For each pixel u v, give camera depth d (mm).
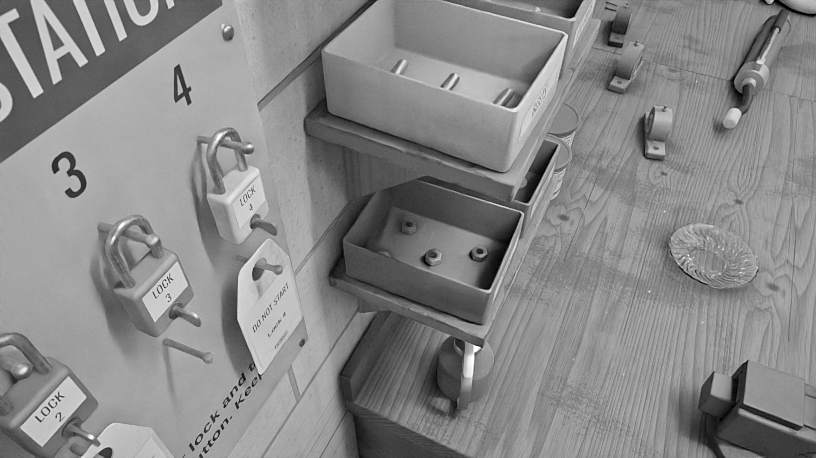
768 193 1159
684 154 1234
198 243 416
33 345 288
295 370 682
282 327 533
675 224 1103
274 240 514
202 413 500
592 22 614
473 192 687
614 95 1370
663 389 882
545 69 452
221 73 379
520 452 819
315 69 502
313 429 810
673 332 948
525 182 763
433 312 638
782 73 1433
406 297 647
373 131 495
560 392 878
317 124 505
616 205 1135
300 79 486
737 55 1484
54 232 302
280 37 442
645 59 1470
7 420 284
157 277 344
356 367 827
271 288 491
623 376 896
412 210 726
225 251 450
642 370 903
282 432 709
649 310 976
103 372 371
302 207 564
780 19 1424
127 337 380
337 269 676
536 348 928
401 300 648
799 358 918
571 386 885
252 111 422
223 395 523
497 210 666
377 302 662
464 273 669
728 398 778
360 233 665
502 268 608
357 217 649
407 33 560
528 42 506
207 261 433
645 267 1035
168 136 354
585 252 1057
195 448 509
